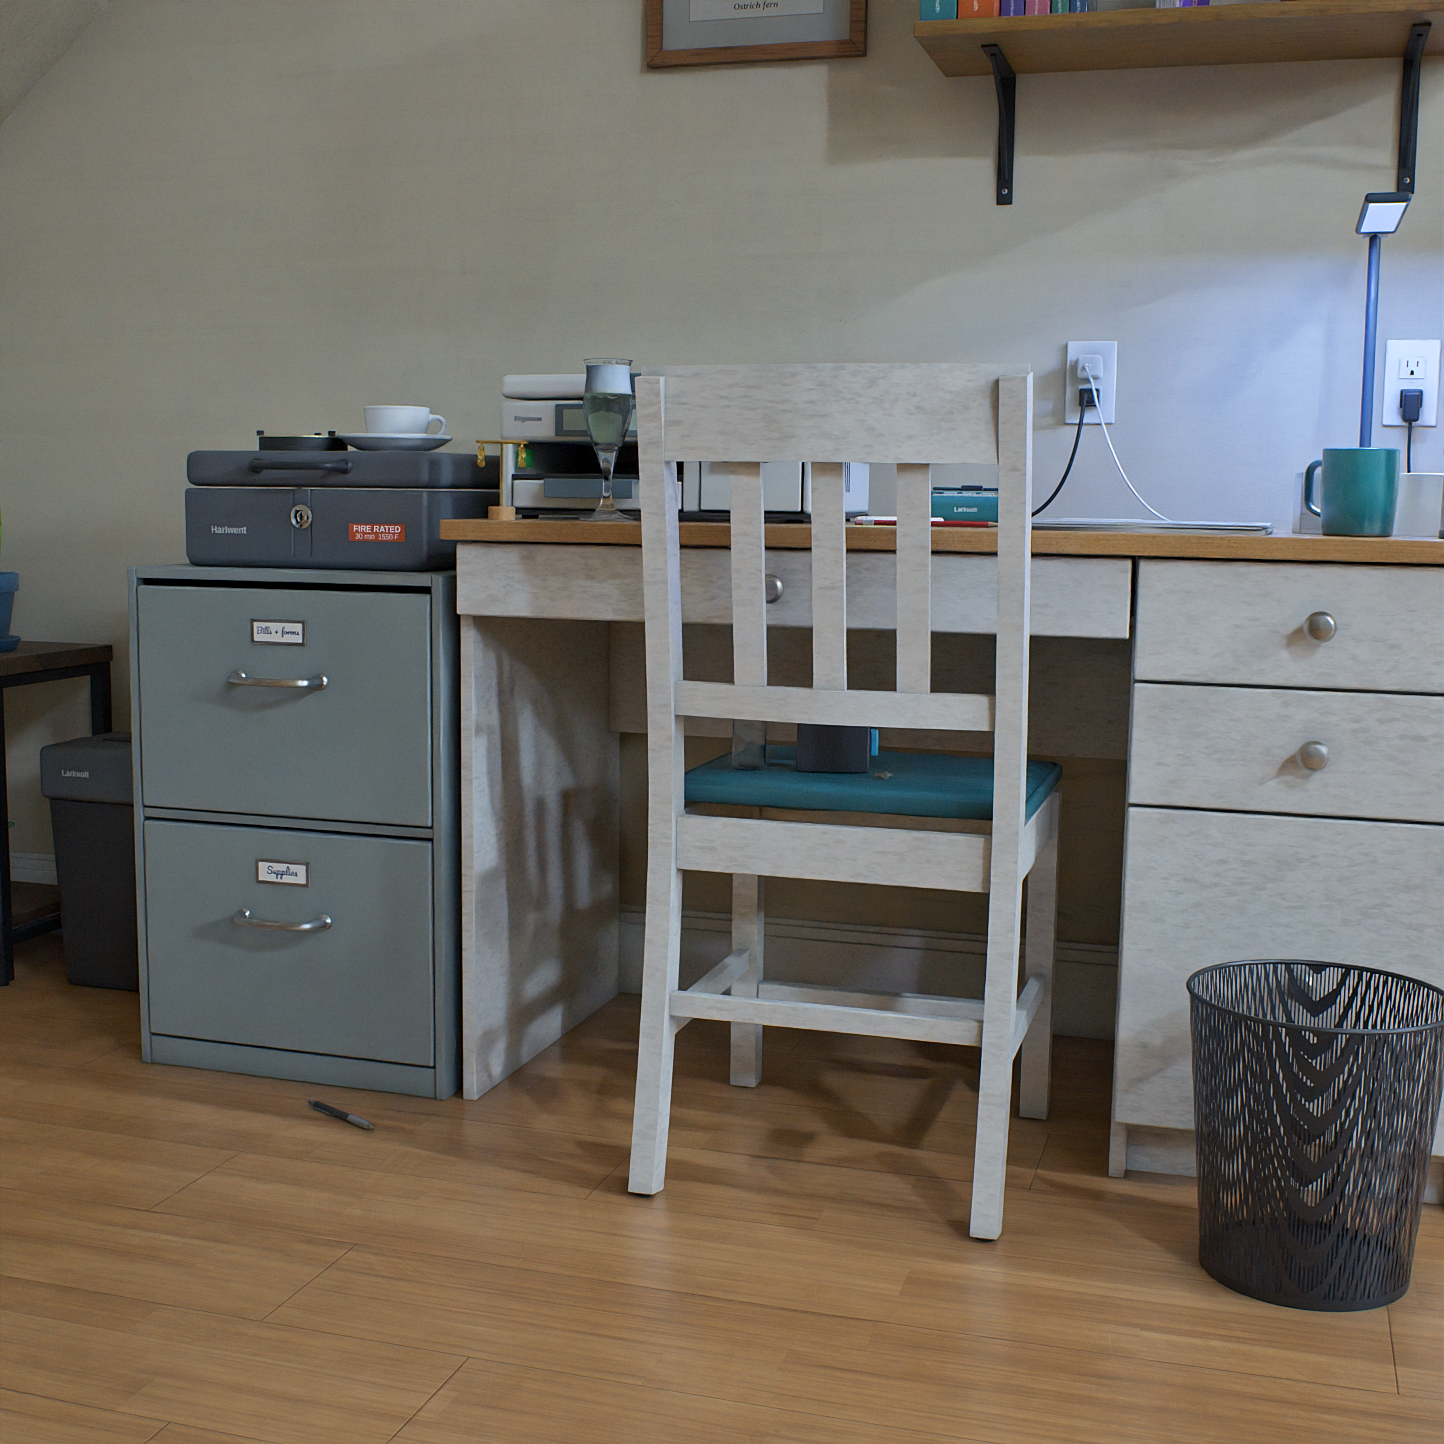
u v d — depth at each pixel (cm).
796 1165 213.0
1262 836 198.7
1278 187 244.5
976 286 258.0
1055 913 226.5
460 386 283.2
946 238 258.4
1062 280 254.4
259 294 291.6
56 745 279.2
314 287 288.6
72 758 277.1
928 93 256.7
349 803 232.3
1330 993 194.1
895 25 256.9
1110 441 255.1
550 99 273.3
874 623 208.7
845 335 264.4
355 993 235.4
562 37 271.6
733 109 265.2
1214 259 248.1
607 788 275.2
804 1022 199.6
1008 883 191.5
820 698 193.5
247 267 291.7
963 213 257.3
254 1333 168.1
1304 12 218.8
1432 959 195.0
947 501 230.7
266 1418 152.6
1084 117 250.8
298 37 284.2
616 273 273.5
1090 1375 162.3
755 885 236.5
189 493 240.9
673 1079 243.8
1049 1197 204.1
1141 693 200.8
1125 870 203.8
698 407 190.5
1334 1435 151.9
